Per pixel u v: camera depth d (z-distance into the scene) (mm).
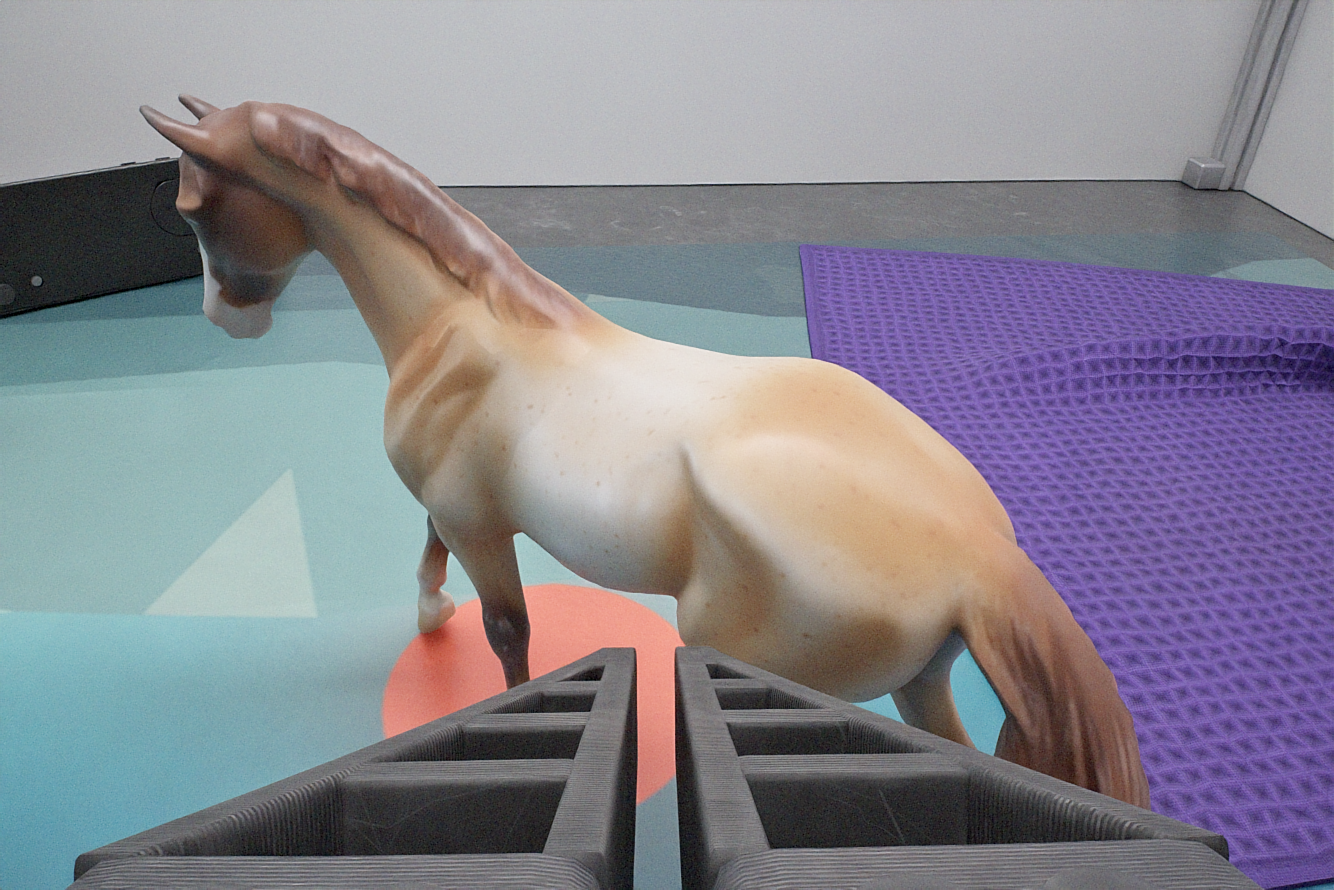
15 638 282
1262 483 387
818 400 166
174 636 287
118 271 458
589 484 177
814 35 606
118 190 448
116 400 387
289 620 296
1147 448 403
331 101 569
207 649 284
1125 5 637
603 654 105
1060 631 153
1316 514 372
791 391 168
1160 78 670
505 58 576
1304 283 569
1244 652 307
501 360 188
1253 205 684
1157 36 653
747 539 157
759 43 602
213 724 262
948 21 619
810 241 571
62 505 333
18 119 538
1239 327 438
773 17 596
